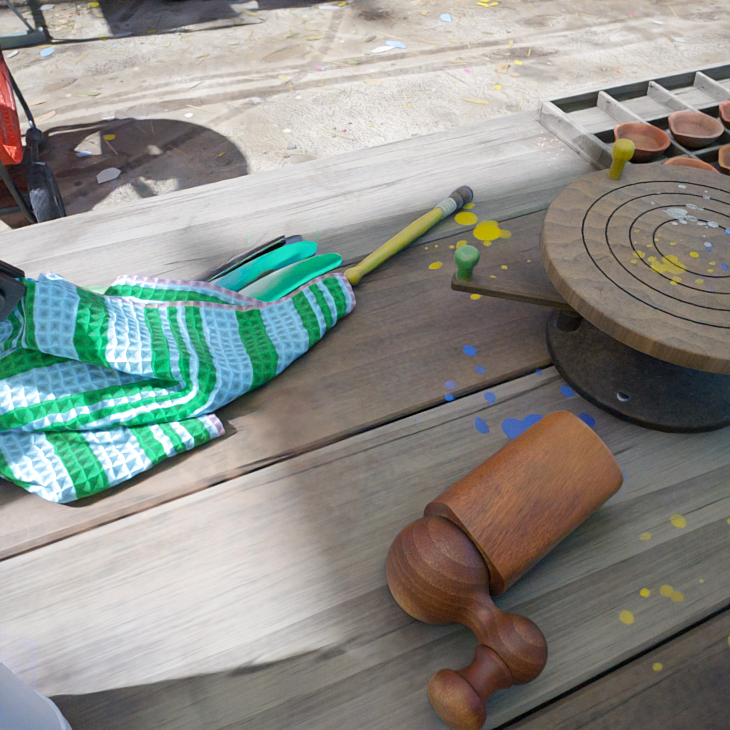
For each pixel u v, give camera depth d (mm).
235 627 363
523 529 350
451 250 578
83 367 452
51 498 404
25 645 355
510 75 2522
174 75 2516
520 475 363
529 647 314
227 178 2058
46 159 2129
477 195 632
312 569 384
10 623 363
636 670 348
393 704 337
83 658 351
